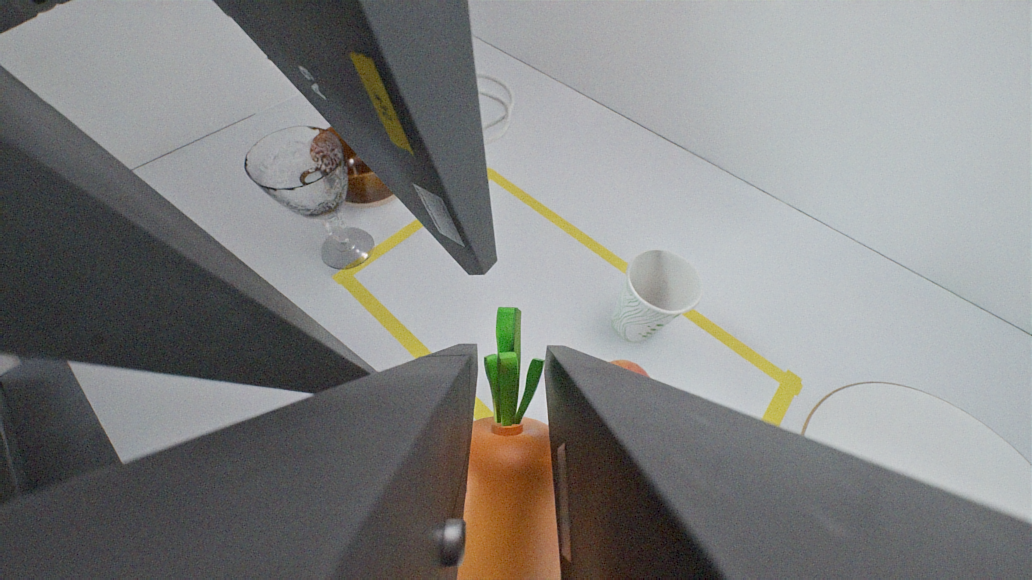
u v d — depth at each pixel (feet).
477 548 0.264
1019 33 1.163
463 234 0.258
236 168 1.926
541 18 2.252
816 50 1.507
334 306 1.543
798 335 1.564
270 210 1.792
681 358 1.489
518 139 2.136
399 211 1.822
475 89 0.202
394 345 1.467
